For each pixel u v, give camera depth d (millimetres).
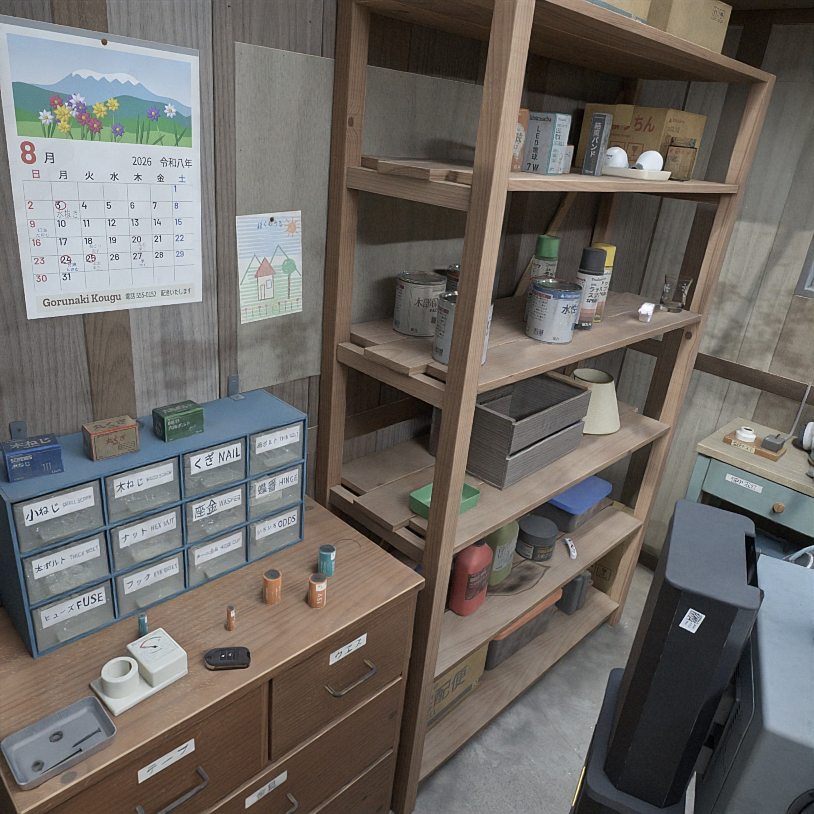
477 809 1719
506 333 1557
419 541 1410
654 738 748
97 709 960
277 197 1254
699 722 722
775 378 2264
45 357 1056
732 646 680
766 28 2052
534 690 2110
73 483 987
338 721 1295
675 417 2083
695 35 1517
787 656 704
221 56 1087
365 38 1212
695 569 700
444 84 1456
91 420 1149
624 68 1724
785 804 632
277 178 1240
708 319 2384
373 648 1288
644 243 2438
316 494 1612
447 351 1290
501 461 1579
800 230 2113
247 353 1332
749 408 2350
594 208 2096
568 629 2230
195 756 1025
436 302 1428
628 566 2317
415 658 1472
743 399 2358
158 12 995
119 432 1058
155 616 1158
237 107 1135
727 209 1828
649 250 2479
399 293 1435
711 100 2214
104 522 1057
